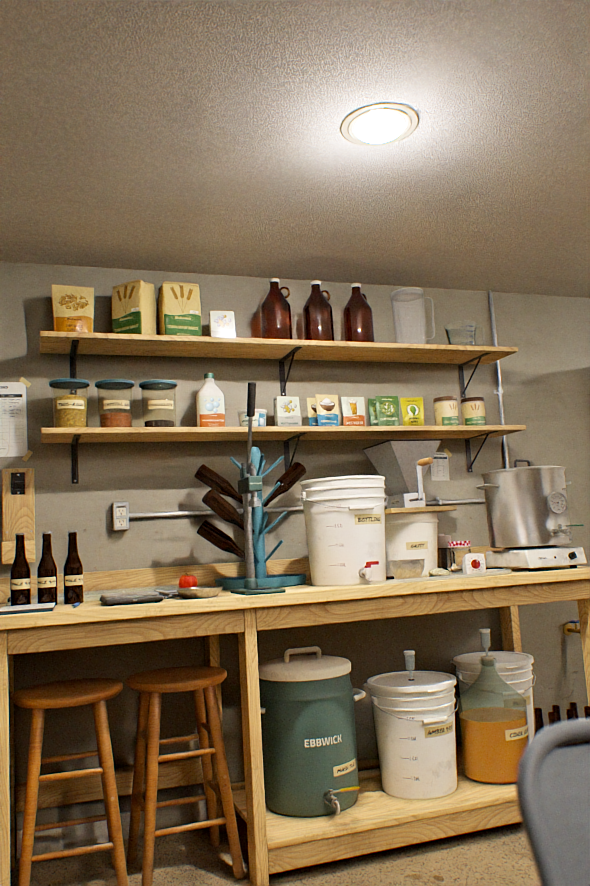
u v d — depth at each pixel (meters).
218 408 2.898
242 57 1.753
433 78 1.877
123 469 2.898
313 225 2.706
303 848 2.292
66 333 2.645
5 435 2.776
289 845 2.280
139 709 2.518
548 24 1.701
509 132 2.153
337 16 1.635
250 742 2.283
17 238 2.667
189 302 2.883
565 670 3.404
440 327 3.454
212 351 2.954
